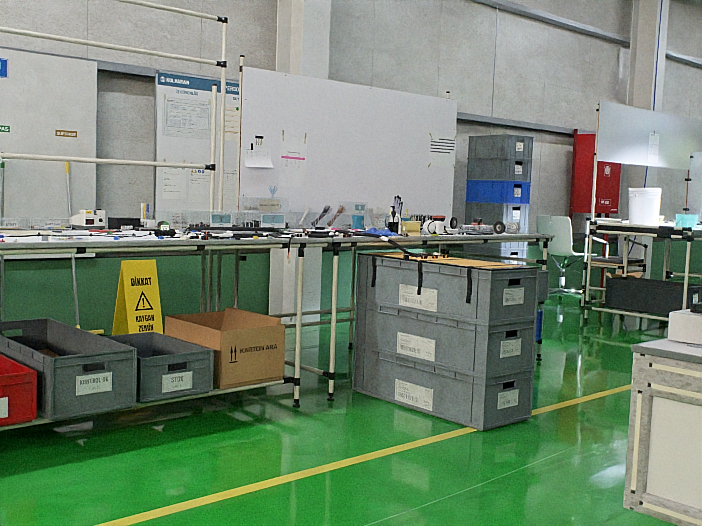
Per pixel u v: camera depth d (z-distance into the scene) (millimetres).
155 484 3208
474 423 4128
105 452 3565
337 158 5848
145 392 3801
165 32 6533
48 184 5821
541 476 3468
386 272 4587
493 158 8532
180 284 6692
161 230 4006
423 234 5144
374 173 6110
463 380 4164
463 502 3141
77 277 6089
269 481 3287
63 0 5956
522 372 4266
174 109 6447
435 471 3481
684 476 1567
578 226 10885
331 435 3936
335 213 5881
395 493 3209
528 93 9875
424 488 3275
